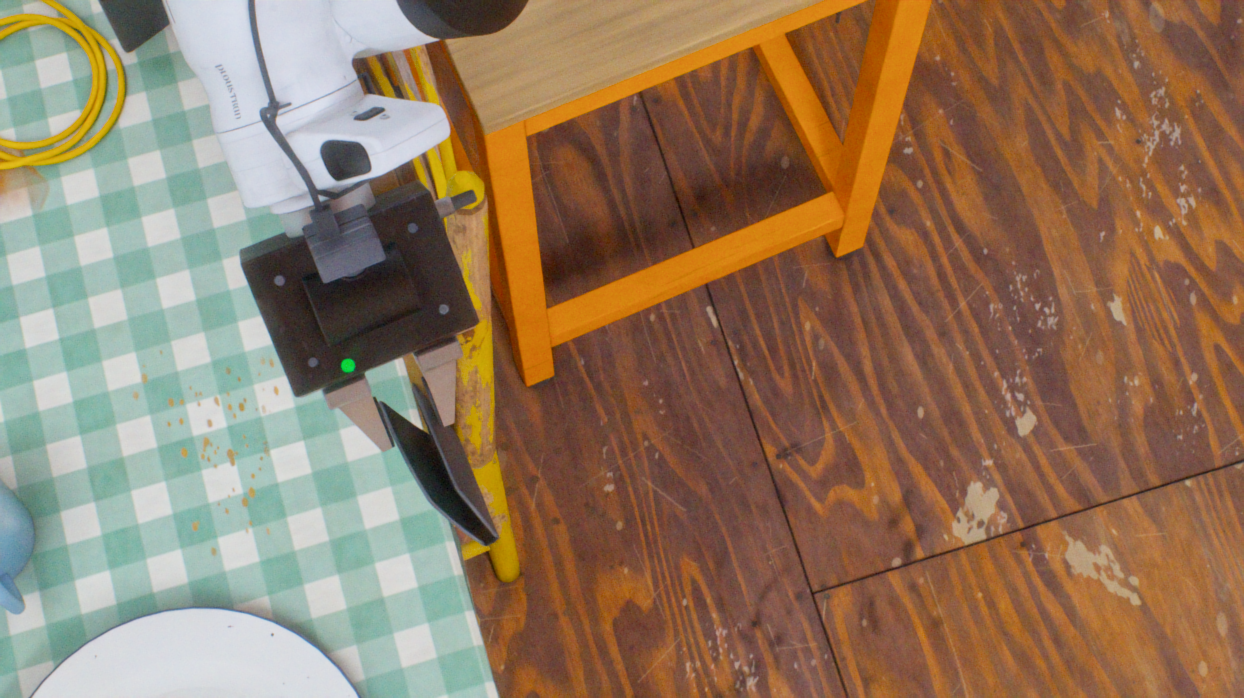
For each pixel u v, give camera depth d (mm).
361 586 1303
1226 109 2250
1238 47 2278
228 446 1338
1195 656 2033
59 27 1445
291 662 1267
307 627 1294
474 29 1070
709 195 2221
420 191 1106
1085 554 2072
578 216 2214
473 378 1451
